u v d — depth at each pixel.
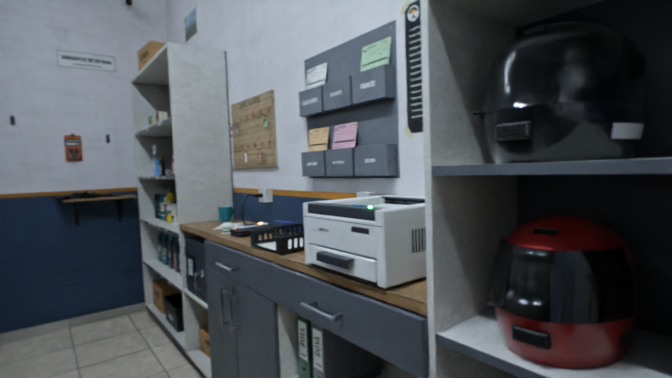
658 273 0.821
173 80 2.350
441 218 0.863
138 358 2.589
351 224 1.044
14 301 2.964
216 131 2.511
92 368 2.483
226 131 2.550
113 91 3.308
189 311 2.439
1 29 2.884
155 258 3.376
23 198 2.978
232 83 2.487
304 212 1.226
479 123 0.938
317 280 1.195
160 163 3.116
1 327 2.925
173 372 2.388
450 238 0.884
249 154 2.320
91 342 2.870
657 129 0.807
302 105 1.775
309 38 1.780
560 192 0.961
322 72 1.702
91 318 3.251
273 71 2.061
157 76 3.058
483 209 0.957
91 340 2.905
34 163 3.011
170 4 3.410
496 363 0.746
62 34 3.096
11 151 2.931
